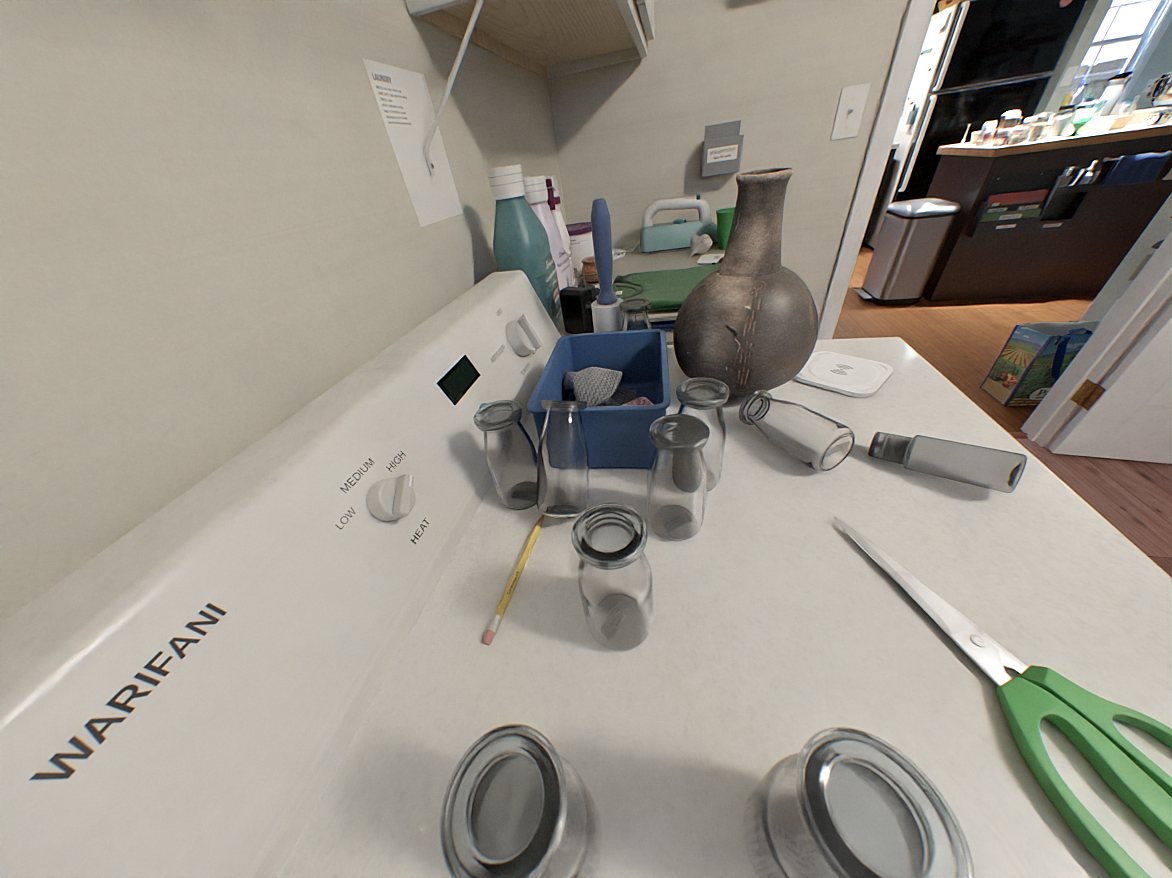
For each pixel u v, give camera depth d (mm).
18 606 231
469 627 291
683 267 1052
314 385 419
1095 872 164
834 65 999
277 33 370
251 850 186
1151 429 1333
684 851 185
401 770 225
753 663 246
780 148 1124
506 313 533
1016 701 207
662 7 996
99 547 264
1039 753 188
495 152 821
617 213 1319
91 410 258
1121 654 224
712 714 227
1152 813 169
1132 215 2275
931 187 2786
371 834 205
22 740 143
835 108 1049
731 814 193
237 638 202
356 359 474
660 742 220
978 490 330
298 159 394
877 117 1038
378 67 495
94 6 254
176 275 300
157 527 212
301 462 253
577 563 324
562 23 760
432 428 359
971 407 418
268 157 365
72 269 248
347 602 254
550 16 713
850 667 237
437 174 623
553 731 231
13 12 224
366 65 476
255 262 357
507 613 296
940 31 3012
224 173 330
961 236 2501
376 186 498
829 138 1089
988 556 282
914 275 2660
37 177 234
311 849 203
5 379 225
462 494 369
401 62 536
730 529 331
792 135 1101
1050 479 329
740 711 226
